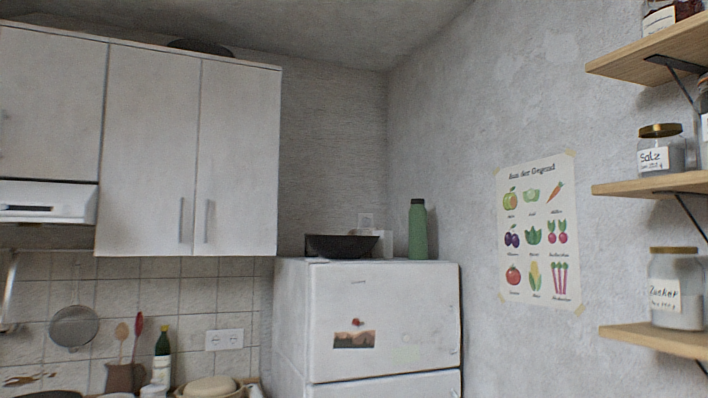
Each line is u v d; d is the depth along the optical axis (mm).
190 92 1510
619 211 981
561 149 1143
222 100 1550
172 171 1463
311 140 2005
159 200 1439
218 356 1754
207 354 1739
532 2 1268
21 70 1324
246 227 1540
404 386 1370
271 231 1573
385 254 1713
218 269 1786
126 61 1441
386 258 1568
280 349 1646
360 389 1313
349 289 1330
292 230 1929
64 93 1363
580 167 1084
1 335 1441
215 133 1530
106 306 1620
